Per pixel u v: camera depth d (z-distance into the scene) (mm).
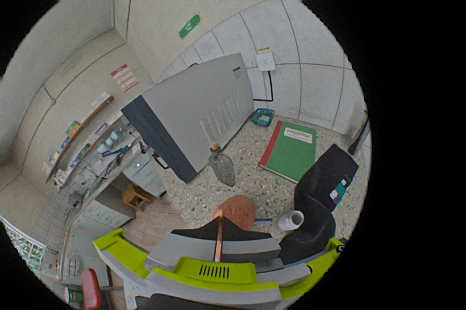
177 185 465
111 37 732
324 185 93
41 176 747
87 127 1137
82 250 620
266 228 162
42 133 670
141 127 256
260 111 465
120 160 1248
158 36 549
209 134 379
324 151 134
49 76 451
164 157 323
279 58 188
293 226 89
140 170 1189
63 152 903
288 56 147
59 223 769
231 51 343
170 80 243
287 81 231
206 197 348
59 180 948
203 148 394
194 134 348
